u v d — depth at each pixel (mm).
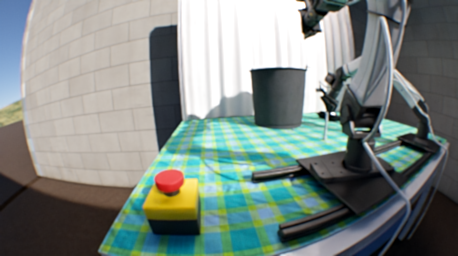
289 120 672
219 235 185
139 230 183
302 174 311
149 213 169
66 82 1107
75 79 1120
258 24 925
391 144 344
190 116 969
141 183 308
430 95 716
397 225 419
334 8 282
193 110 1005
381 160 245
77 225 779
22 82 938
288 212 216
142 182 312
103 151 1318
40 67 983
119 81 1198
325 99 775
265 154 441
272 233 181
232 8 891
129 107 1261
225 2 870
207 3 854
